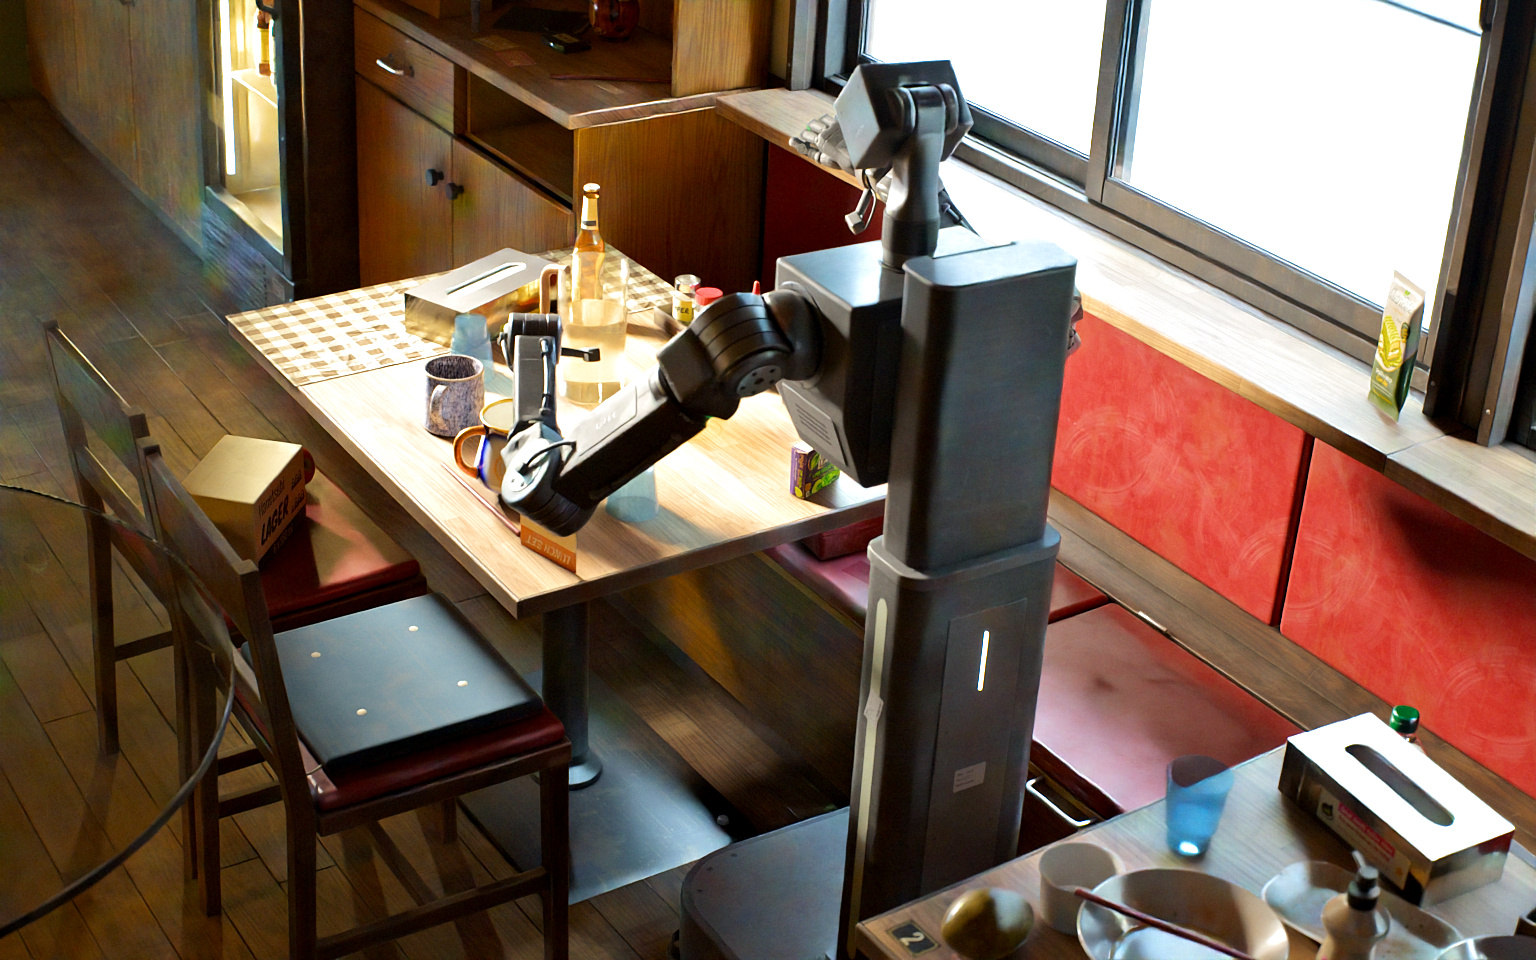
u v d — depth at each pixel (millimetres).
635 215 3921
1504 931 2177
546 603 2704
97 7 5598
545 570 2748
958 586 2449
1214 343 2960
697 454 3058
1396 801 2267
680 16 3797
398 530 4232
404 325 3399
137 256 5417
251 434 4565
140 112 5445
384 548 3281
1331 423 2751
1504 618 2710
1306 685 3101
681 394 2414
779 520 2899
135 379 4775
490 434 2862
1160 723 2992
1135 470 3267
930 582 2421
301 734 2806
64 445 4473
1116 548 3401
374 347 3320
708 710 3731
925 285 2293
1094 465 3347
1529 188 2558
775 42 3932
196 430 4568
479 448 2894
